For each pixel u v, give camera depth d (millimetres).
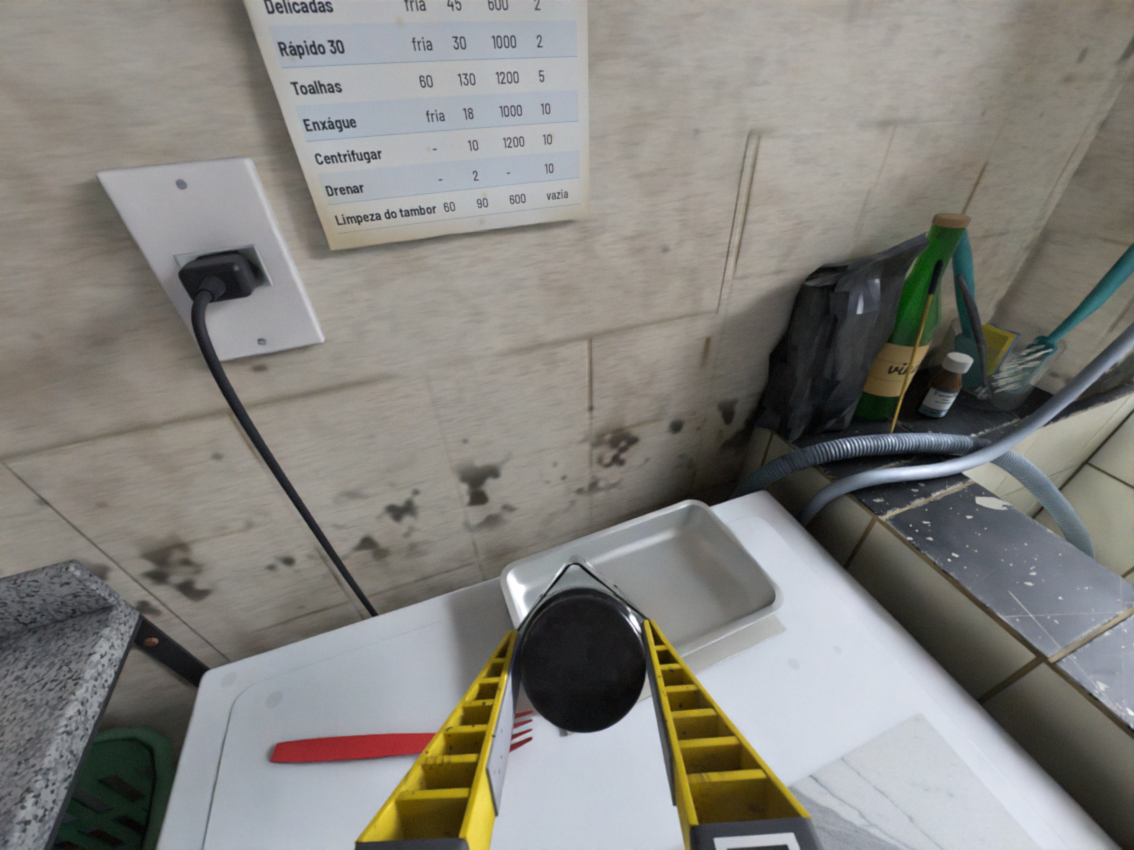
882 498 448
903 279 438
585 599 147
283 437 365
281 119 252
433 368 376
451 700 351
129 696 478
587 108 297
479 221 315
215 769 319
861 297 431
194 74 229
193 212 254
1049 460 621
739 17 301
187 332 297
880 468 484
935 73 375
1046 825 275
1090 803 312
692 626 386
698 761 109
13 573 352
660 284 406
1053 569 377
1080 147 489
